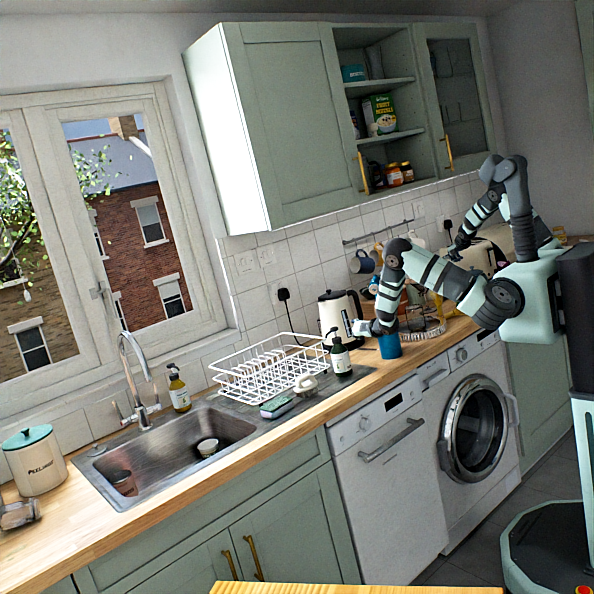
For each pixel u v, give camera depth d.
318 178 1.976
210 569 1.424
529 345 2.412
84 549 1.174
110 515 1.287
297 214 1.910
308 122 1.943
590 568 1.567
